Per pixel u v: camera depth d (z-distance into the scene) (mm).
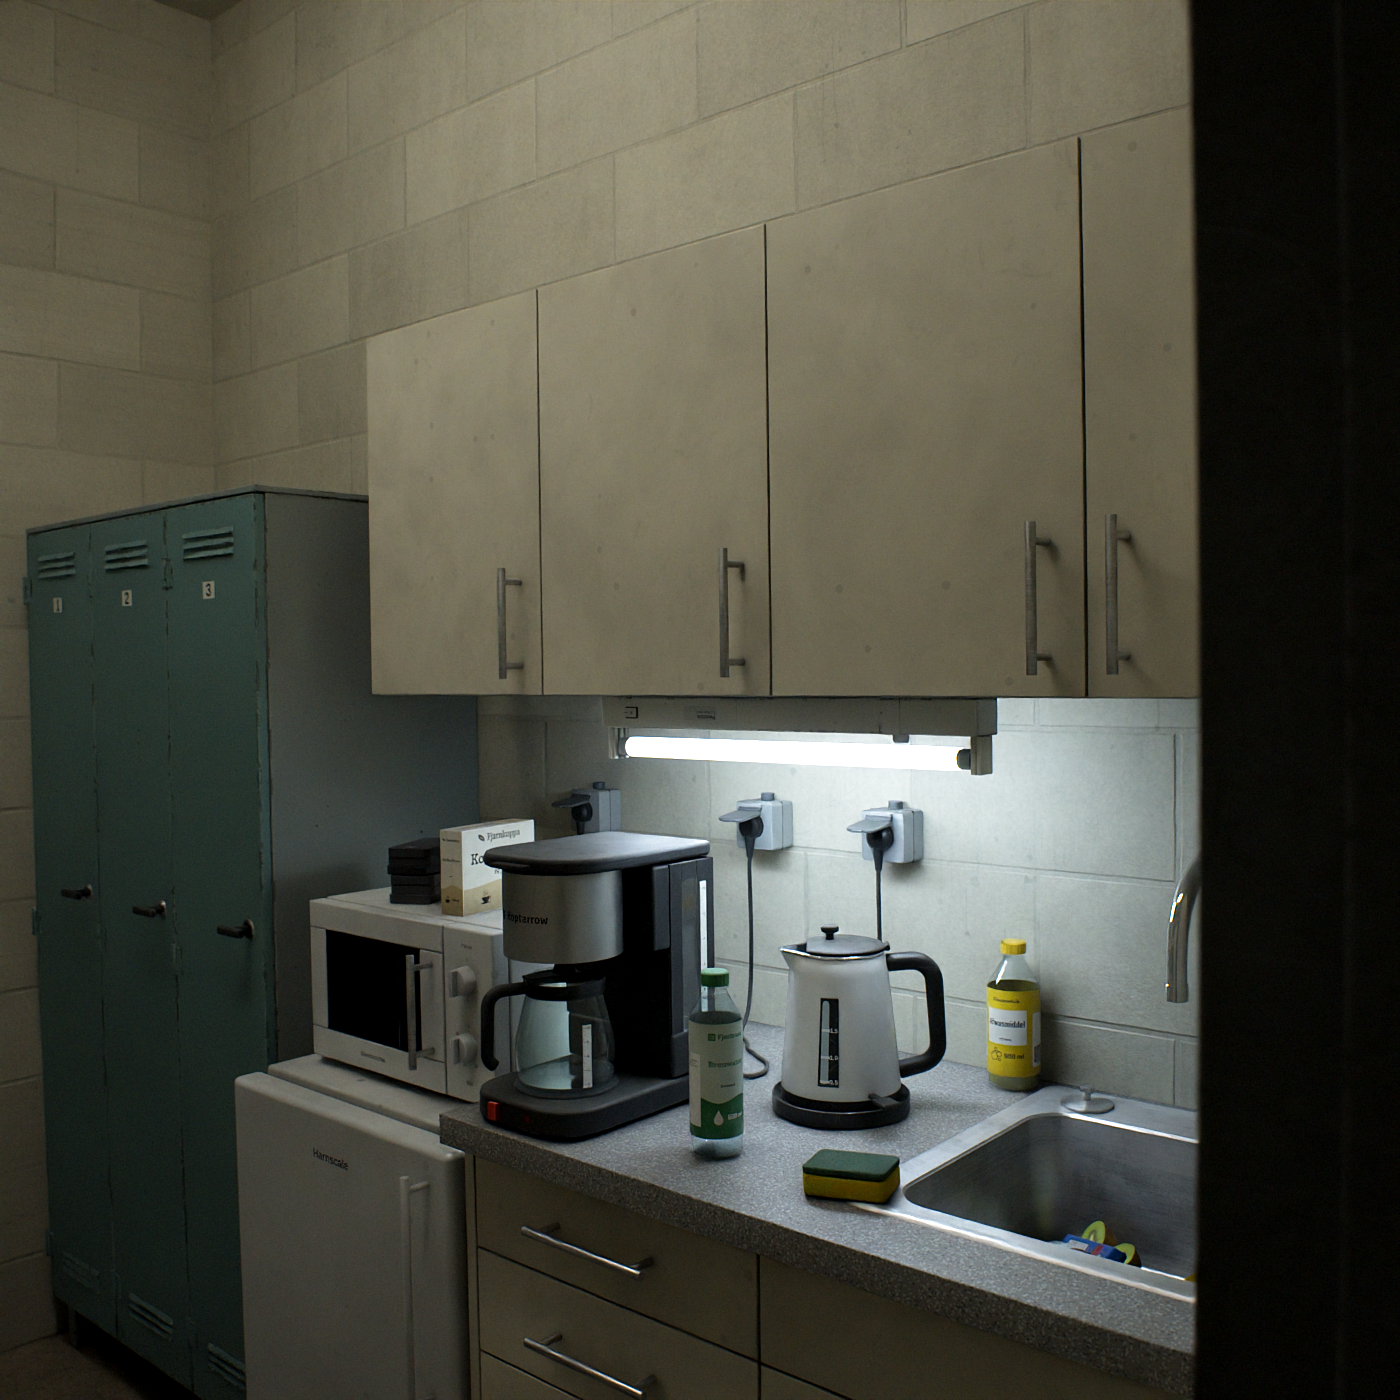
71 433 3003
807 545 1710
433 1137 1849
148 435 3142
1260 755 506
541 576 2040
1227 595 512
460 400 2149
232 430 3207
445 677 2193
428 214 2699
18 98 2898
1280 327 496
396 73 2757
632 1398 1594
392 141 2771
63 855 2791
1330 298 484
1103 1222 1674
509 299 2066
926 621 1599
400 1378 1866
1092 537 1460
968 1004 1942
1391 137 457
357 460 2877
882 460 1633
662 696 1909
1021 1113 1717
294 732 2326
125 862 2607
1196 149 514
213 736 2372
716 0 2194
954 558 1572
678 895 1764
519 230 2522
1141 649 1427
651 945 1732
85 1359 2866
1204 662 519
